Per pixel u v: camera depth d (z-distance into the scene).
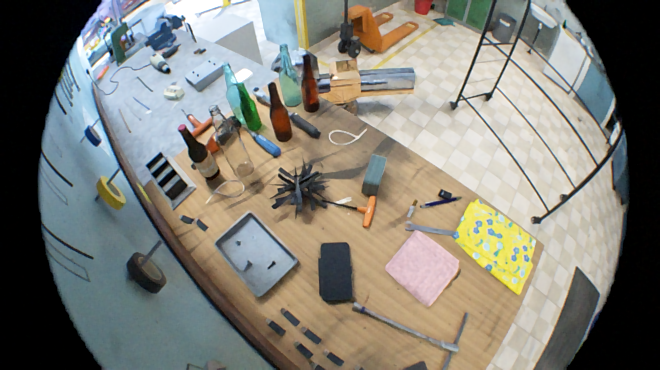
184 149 0.882
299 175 0.785
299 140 0.886
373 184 0.720
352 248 0.703
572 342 1.098
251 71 1.092
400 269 0.655
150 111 1.002
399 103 2.228
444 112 2.180
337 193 0.785
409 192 0.783
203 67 1.062
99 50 1.808
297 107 0.964
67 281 0.123
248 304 0.628
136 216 0.514
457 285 0.641
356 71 1.762
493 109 2.222
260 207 0.766
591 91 2.050
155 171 0.767
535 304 1.350
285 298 0.638
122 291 0.227
